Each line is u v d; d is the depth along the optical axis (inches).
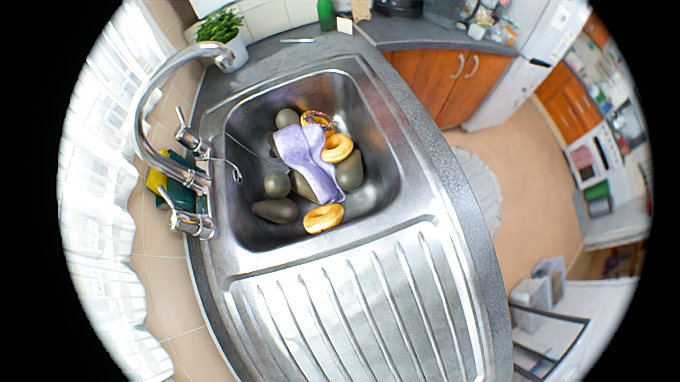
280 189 15.00
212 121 14.28
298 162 17.87
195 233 9.19
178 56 4.03
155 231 7.72
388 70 15.47
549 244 41.27
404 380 7.87
